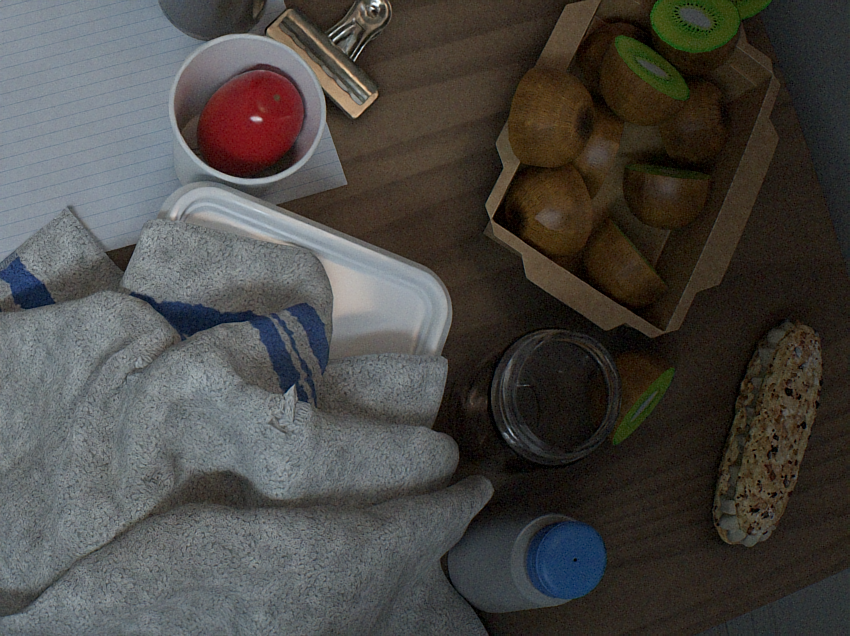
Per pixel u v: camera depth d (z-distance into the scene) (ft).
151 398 1.769
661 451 2.168
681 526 2.120
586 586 1.758
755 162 2.187
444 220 2.316
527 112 2.112
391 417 1.864
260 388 1.706
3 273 2.265
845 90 2.637
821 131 2.763
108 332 1.919
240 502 1.789
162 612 1.715
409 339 1.991
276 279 1.995
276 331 1.846
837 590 2.853
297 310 1.898
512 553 1.863
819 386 2.076
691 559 2.099
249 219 2.037
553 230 2.144
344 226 2.313
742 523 2.012
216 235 2.010
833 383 2.203
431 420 1.925
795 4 2.784
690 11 2.211
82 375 1.938
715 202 2.203
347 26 2.377
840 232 2.737
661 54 2.223
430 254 2.295
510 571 1.856
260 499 1.717
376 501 1.794
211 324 1.986
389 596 1.757
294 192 2.331
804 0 2.742
